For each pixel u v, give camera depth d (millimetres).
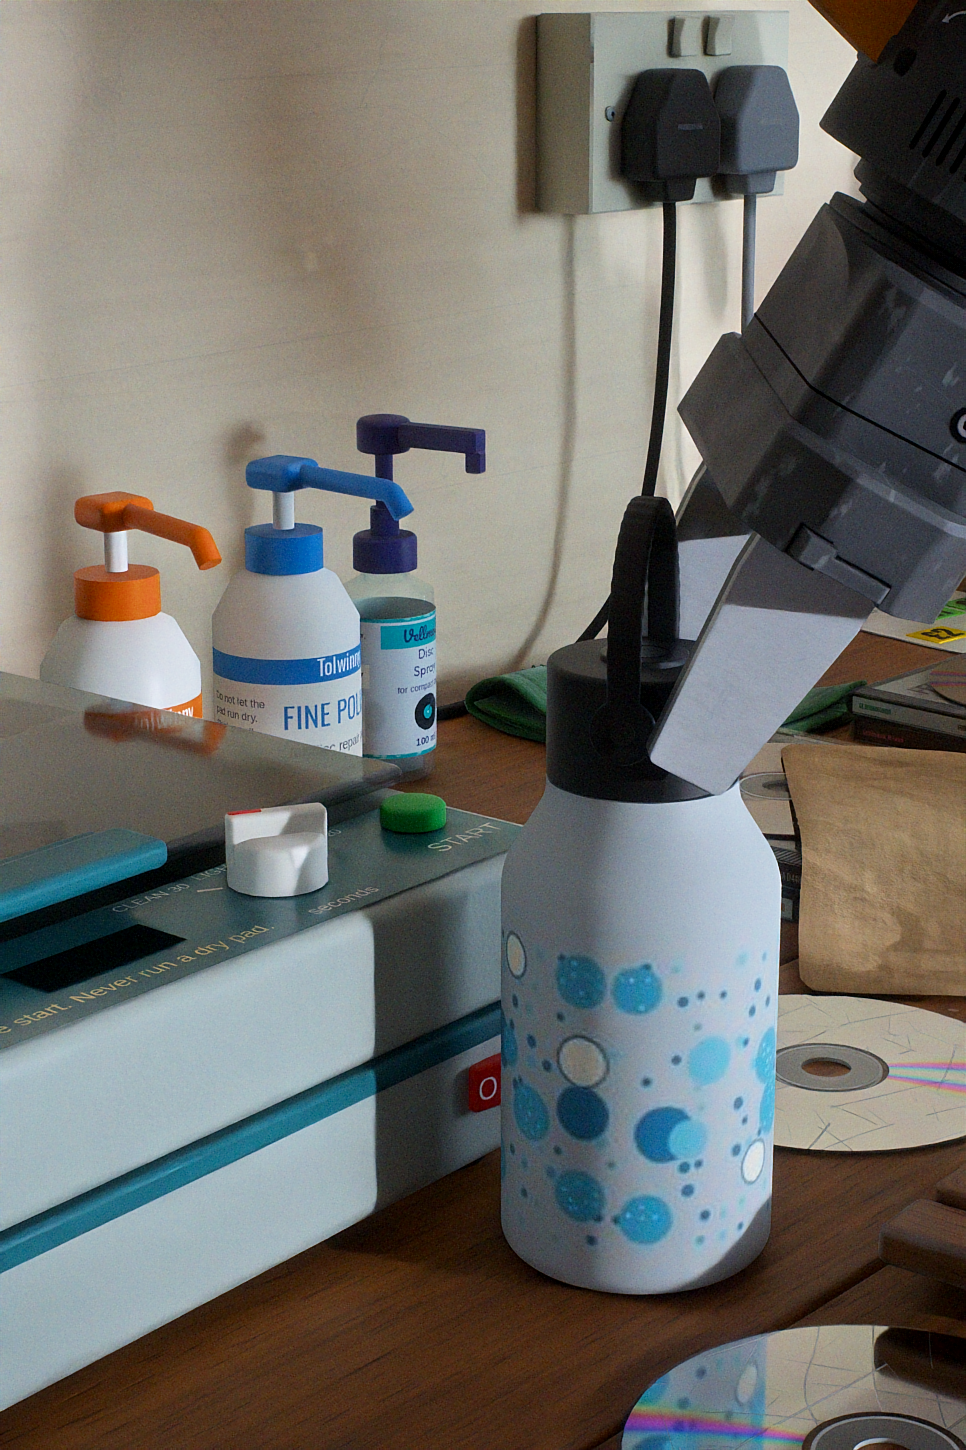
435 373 1151
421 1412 601
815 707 1144
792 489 569
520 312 1185
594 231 1213
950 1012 835
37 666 1014
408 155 1114
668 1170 639
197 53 1017
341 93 1078
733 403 615
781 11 1234
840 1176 720
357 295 1106
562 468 1227
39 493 999
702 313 1285
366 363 1118
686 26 1170
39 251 978
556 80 1154
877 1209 701
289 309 1079
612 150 1160
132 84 996
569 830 633
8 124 957
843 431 575
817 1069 791
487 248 1161
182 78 1014
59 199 981
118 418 1021
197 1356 626
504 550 1207
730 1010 634
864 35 576
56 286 987
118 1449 586
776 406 587
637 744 616
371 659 1055
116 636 898
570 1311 647
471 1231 688
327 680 976
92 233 995
